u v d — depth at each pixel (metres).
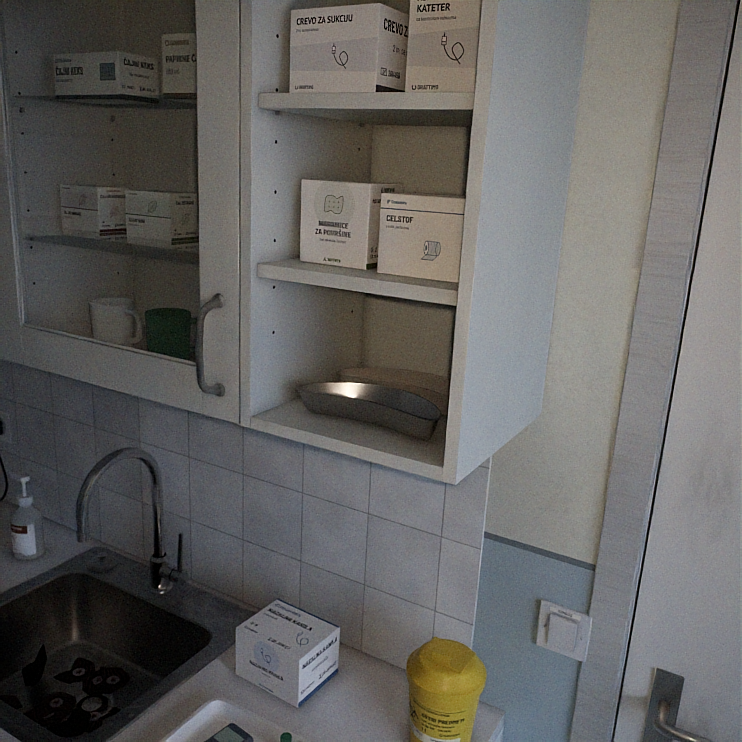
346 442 0.942
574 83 0.988
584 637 1.184
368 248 0.953
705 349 1.009
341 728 1.242
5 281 1.238
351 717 1.268
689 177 0.966
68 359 1.196
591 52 1.001
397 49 0.887
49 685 1.548
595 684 1.194
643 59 0.970
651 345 1.036
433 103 0.798
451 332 1.164
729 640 1.077
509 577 1.241
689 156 0.961
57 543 1.780
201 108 0.946
